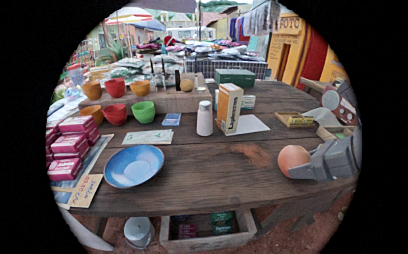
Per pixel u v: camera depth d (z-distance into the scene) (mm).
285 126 529
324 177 217
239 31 3050
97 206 262
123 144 427
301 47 2719
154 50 1830
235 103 413
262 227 677
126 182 306
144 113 488
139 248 717
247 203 281
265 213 941
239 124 533
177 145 427
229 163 369
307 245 743
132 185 274
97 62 1738
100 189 295
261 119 570
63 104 695
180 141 443
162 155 347
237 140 451
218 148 418
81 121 370
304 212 570
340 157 197
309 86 945
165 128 504
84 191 279
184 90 577
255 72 1909
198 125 451
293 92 906
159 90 622
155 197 287
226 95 407
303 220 703
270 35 2134
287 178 329
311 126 520
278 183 318
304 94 888
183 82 564
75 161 321
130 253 723
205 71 1864
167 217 671
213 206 275
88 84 540
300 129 515
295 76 3108
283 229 844
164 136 462
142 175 327
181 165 361
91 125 403
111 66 890
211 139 454
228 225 802
